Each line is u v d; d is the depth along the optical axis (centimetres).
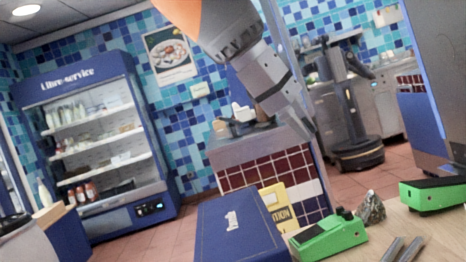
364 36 527.6
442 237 67.6
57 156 489.0
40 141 510.5
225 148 269.8
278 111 67.1
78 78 460.9
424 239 68.8
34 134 501.2
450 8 78.4
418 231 72.2
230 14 61.7
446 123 95.5
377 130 481.4
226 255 55.1
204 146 536.9
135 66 524.9
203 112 532.6
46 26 489.4
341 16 524.5
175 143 535.7
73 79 460.8
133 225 478.7
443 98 92.8
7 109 458.6
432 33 87.6
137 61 524.4
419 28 92.0
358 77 472.9
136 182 531.3
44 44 519.7
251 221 65.2
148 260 379.9
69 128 522.6
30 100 462.1
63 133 523.1
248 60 64.9
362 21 525.7
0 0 366.2
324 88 473.2
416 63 474.8
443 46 85.3
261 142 270.3
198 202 532.0
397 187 356.0
